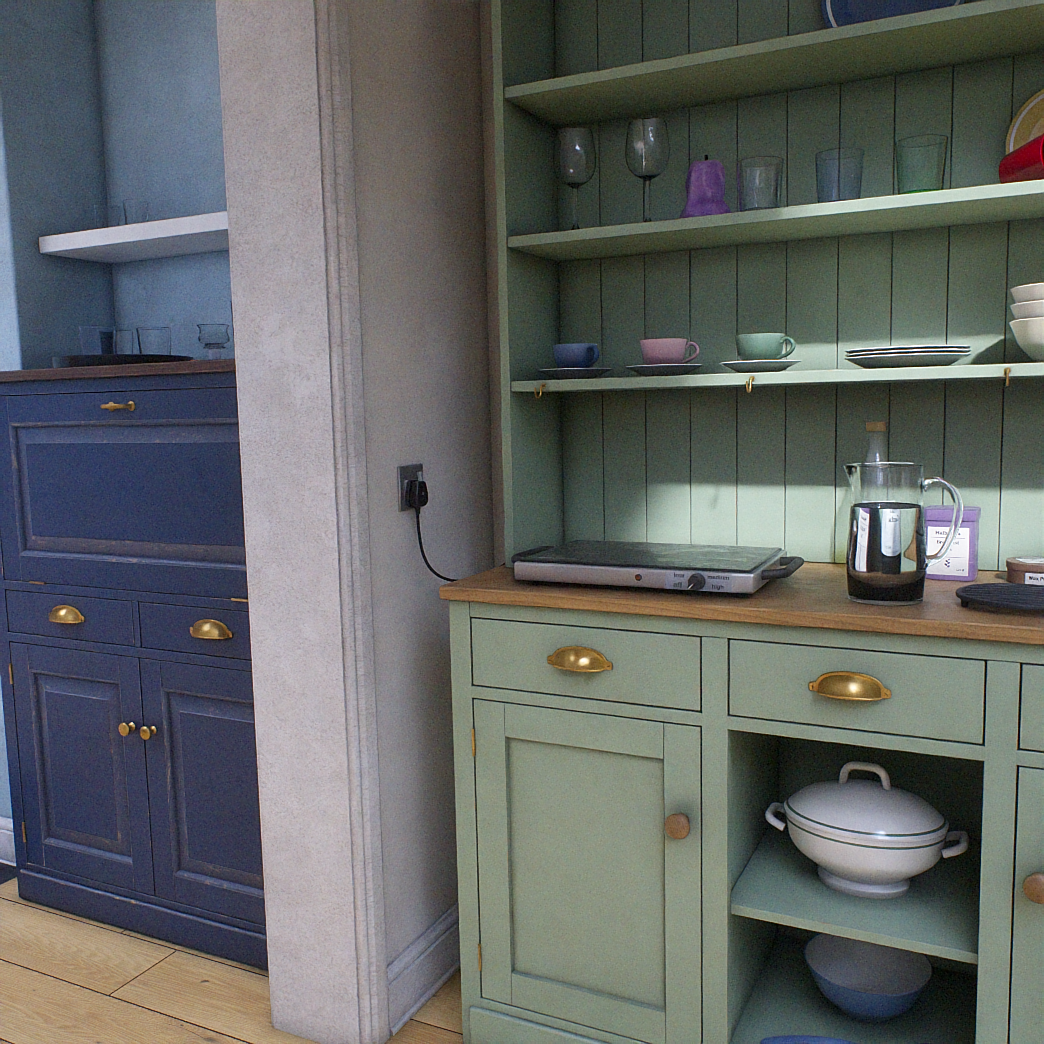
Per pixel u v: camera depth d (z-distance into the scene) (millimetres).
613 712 1658
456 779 1811
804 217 1638
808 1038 1646
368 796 1819
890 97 1773
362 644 1788
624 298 2032
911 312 1796
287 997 1915
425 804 2036
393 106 1860
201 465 2073
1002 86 1694
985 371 1543
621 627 1634
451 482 2092
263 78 1702
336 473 1734
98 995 2065
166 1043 1902
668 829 1600
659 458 2036
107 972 2149
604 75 1758
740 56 1654
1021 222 1704
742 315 1930
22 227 2453
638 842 1675
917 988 1764
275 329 1750
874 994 1672
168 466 2114
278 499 1790
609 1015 1726
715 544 2004
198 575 2108
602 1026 1735
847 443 1870
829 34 1589
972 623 1386
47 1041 1917
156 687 2200
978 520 1715
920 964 1787
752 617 1520
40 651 2358
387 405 1871
